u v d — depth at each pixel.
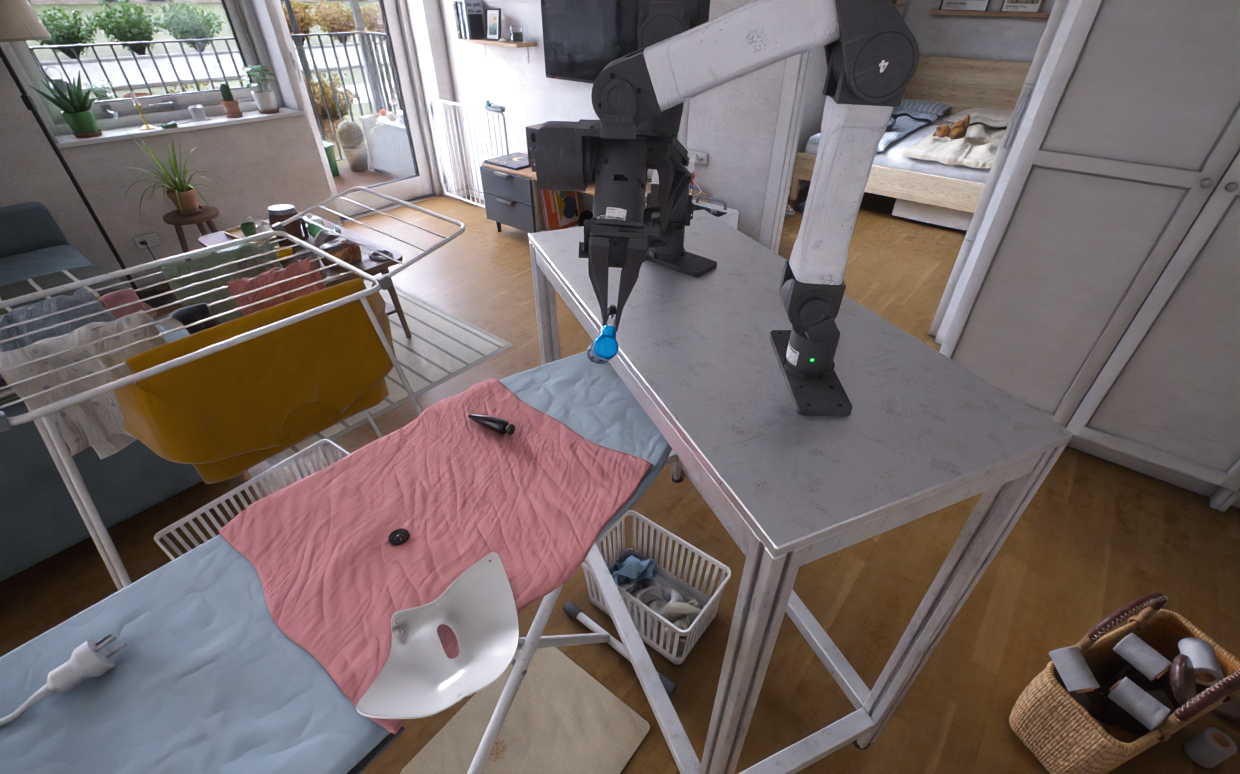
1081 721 1.154
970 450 0.648
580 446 0.851
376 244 2.678
